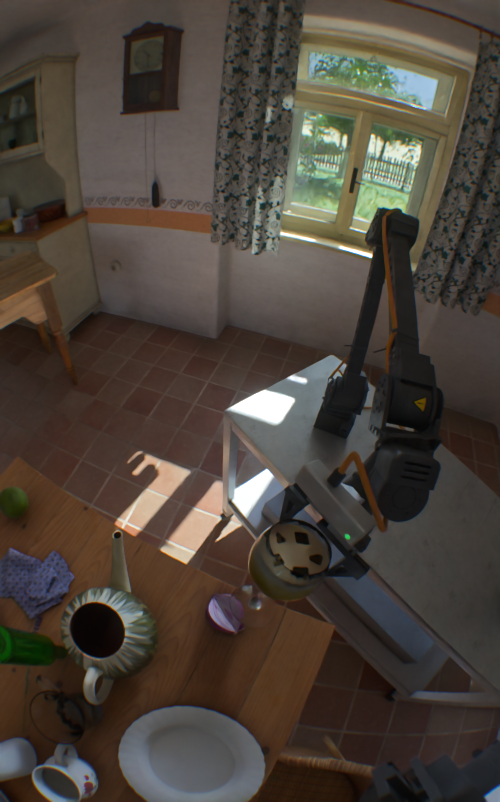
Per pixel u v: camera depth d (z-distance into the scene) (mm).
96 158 1548
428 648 802
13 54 926
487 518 714
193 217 1715
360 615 950
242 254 2011
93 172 1623
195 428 1772
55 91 1081
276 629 515
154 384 1967
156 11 803
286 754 415
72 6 664
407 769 106
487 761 76
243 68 1007
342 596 996
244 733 353
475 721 727
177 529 1378
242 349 2263
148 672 431
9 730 262
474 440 1876
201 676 440
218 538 1370
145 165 1537
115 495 1451
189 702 402
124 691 396
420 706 841
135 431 1718
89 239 1997
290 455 821
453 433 1904
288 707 407
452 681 902
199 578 573
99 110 1303
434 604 566
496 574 603
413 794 83
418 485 294
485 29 467
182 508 1451
